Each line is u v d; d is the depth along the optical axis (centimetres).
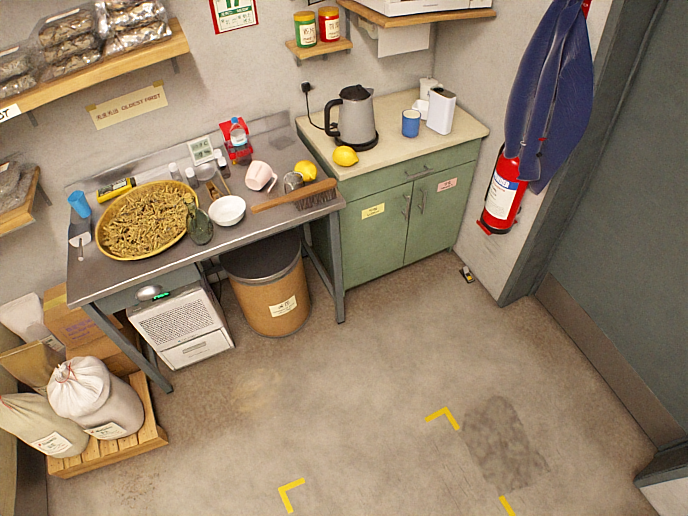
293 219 132.9
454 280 219.3
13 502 121.8
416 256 214.3
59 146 130.3
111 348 160.3
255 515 143.9
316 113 174.2
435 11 126.5
